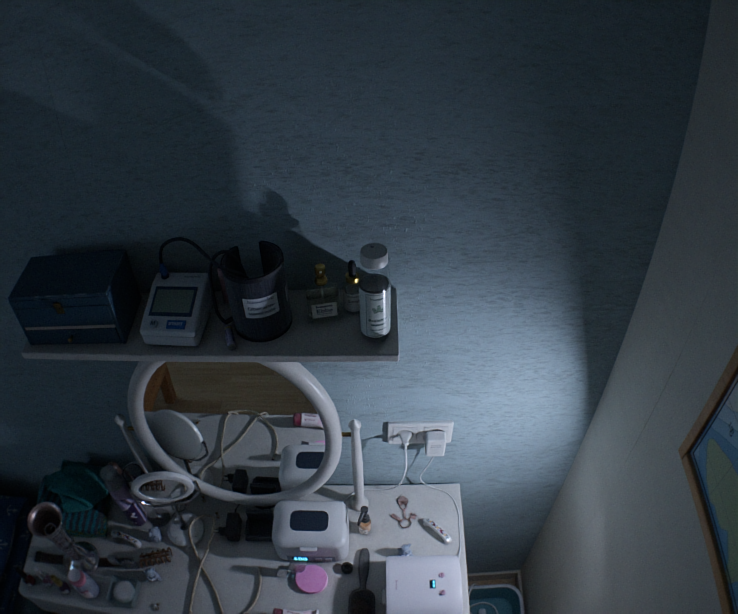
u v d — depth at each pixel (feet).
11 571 4.723
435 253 3.372
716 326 2.571
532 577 5.958
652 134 2.784
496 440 4.620
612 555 3.773
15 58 2.475
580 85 2.633
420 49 2.554
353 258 3.404
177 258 3.409
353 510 4.810
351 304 3.327
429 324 3.752
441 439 4.392
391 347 3.191
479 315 3.694
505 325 3.751
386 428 4.505
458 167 2.988
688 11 2.284
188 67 2.603
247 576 4.358
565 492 5.041
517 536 5.876
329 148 2.926
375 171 3.016
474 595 6.324
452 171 3.006
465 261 3.407
